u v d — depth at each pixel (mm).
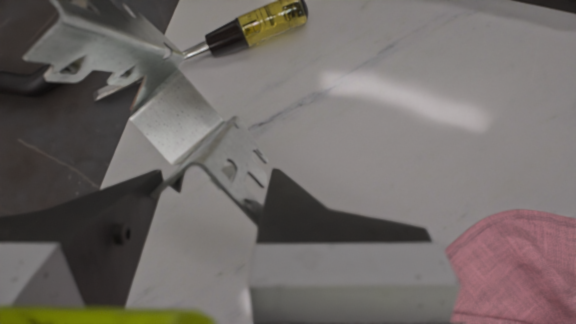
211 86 362
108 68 144
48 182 359
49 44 101
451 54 342
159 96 220
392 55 348
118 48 135
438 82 337
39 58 103
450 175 316
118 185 119
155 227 335
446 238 304
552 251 291
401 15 357
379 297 68
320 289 67
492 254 295
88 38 114
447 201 311
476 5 351
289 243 80
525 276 285
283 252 74
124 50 141
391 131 331
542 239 294
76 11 104
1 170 368
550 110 319
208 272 320
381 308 69
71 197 352
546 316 280
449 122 327
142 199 121
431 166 320
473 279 293
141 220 120
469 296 291
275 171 133
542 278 272
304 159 334
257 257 73
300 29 366
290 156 336
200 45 352
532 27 339
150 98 220
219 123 223
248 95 355
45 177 361
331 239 81
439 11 354
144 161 351
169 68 202
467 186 312
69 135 369
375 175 323
